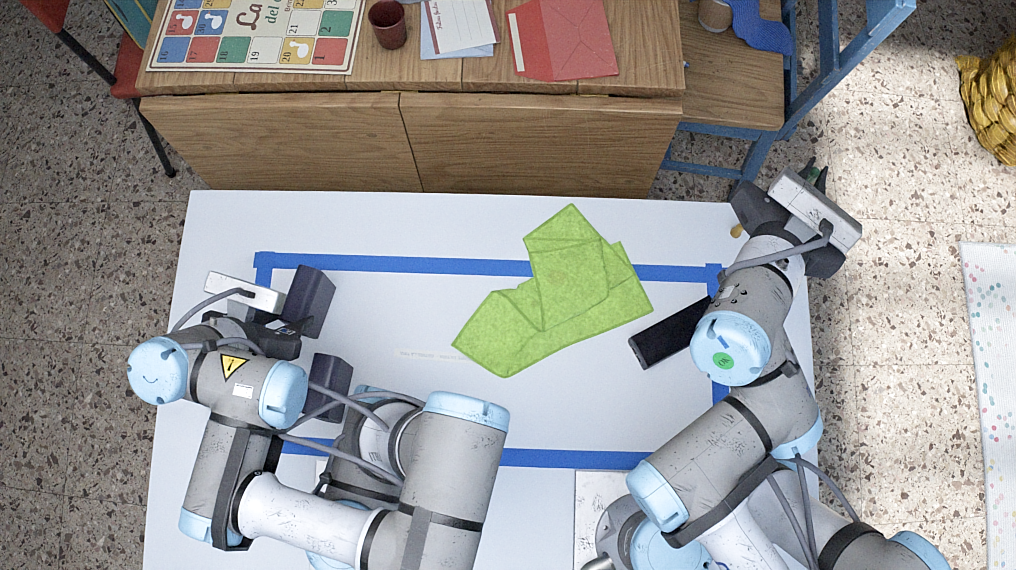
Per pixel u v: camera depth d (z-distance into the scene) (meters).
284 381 0.637
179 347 0.642
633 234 1.067
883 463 1.647
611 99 1.115
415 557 0.550
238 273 1.051
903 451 1.654
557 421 0.989
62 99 1.947
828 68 1.221
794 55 1.488
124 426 1.677
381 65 1.101
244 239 1.066
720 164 1.872
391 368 1.011
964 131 1.909
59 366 1.719
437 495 0.564
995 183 1.862
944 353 1.724
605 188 1.401
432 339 1.023
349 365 0.975
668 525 0.562
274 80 1.095
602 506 0.947
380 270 1.052
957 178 1.866
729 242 1.063
